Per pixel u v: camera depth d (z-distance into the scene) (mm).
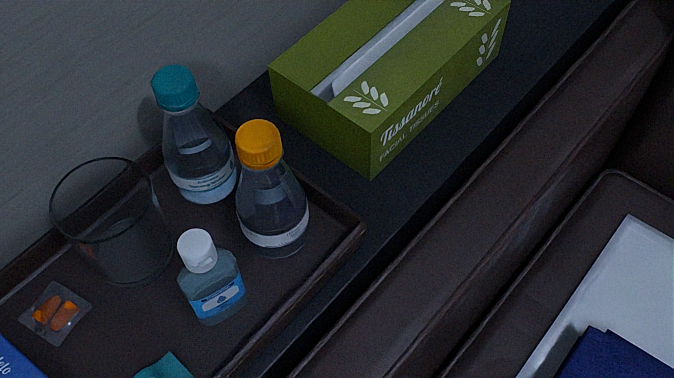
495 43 640
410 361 528
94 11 465
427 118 609
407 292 546
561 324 688
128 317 513
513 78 648
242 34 607
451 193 633
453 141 607
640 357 623
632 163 804
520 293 717
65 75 476
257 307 514
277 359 497
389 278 556
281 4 628
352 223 537
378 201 573
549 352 671
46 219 543
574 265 731
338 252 513
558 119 643
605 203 775
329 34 590
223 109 636
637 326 684
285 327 506
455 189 637
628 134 797
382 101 544
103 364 492
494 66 658
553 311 702
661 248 734
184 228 556
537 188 602
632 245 737
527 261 756
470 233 575
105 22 477
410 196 575
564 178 628
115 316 513
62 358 496
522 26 688
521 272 733
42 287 529
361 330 528
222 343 499
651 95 744
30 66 449
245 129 443
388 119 537
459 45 578
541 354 671
